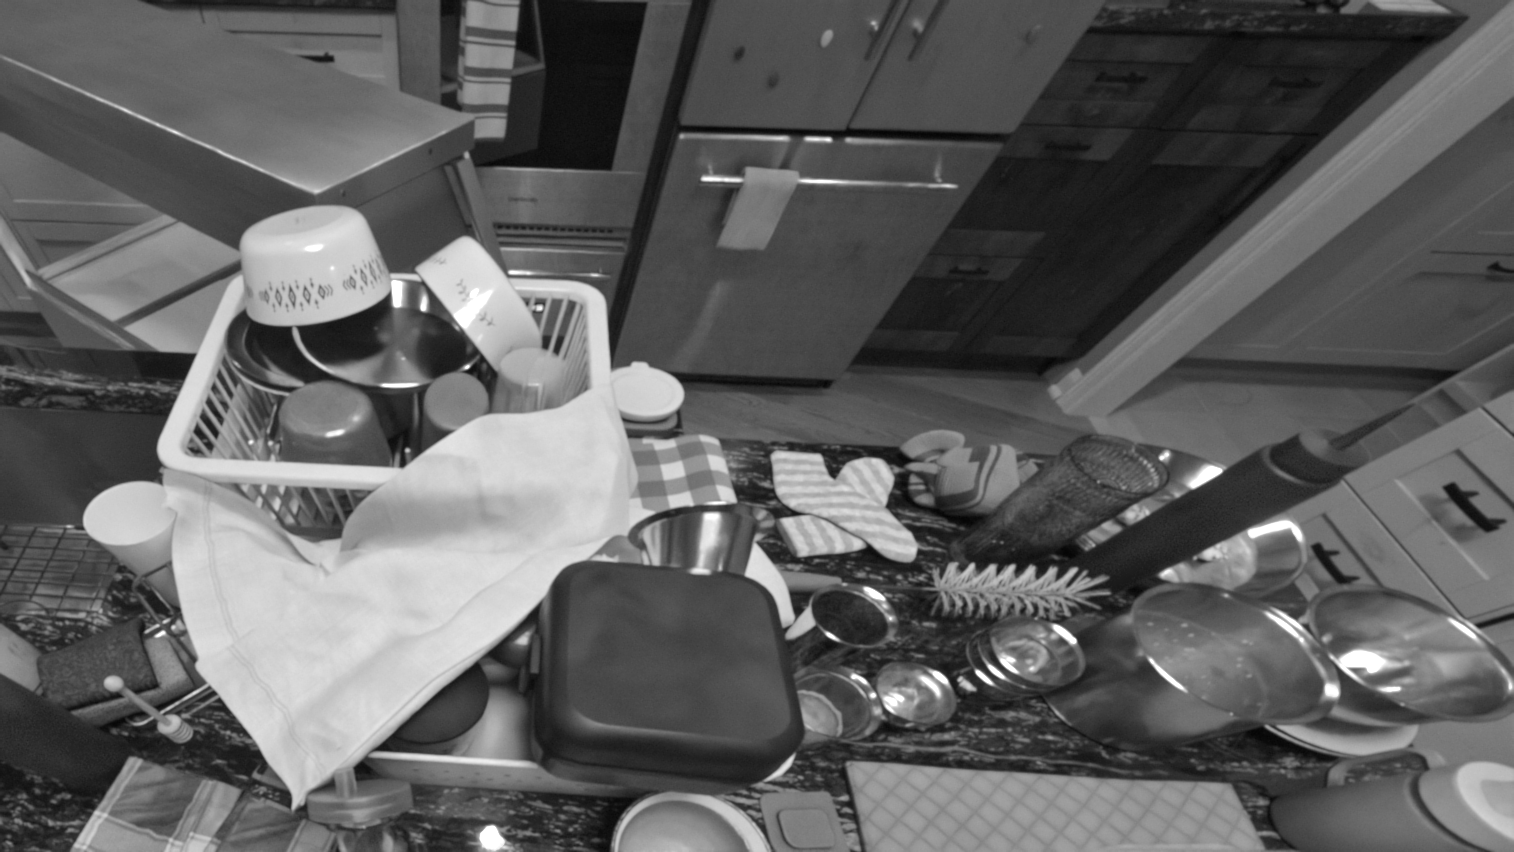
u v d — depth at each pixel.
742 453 0.624
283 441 0.464
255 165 0.655
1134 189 1.561
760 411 2.032
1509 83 1.230
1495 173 1.515
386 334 0.513
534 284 0.550
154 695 0.457
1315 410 2.040
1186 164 1.502
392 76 1.451
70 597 0.828
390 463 0.527
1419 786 0.376
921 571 0.552
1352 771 0.461
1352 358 1.971
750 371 1.979
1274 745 0.471
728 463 0.617
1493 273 1.716
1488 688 0.420
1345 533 1.109
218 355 0.504
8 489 0.839
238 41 0.823
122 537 0.478
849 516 0.560
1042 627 0.456
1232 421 2.013
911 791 0.444
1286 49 1.307
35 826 0.439
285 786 0.438
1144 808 0.438
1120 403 1.972
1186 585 0.439
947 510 0.571
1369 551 1.078
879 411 2.033
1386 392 2.085
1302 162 1.480
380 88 0.751
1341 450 0.372
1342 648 0.480
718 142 1.425
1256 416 2.025
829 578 0.513
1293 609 0.532
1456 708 0.426
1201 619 0.457
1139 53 1.328
